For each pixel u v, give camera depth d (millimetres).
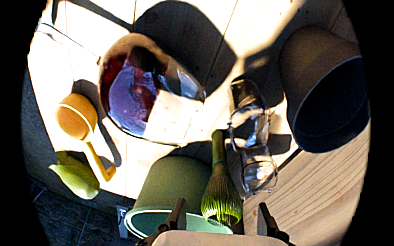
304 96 121
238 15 170
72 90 247
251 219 456
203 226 401
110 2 168
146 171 381
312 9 157
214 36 186
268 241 98
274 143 292
